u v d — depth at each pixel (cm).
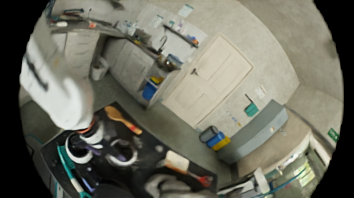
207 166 154.6
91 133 13.6
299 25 38.0
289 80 132.3
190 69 186.2
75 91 8.2
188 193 25.1
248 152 162.4
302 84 110.6
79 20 56.1
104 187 13.3
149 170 35.1
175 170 42.9
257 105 174.4
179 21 156.9
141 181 28.6
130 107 153.0
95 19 85.7
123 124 45.1
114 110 43.6
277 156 97.7
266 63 142.4
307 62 65.0
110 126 19.2
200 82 190.3
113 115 41.2
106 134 18.9
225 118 201.9
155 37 177.8
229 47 154.9
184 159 52.5
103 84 140.7
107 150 15.7
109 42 143.9
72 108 8.1
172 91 208.5
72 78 8.4
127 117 50.2
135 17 163.5
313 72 58.2
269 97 161.0
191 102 208.2
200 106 206.9
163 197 22.2
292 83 130.7
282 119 121.7
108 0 76.3
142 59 141.3
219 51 162.7
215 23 144.5
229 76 173.3
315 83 61.8
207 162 163.7
